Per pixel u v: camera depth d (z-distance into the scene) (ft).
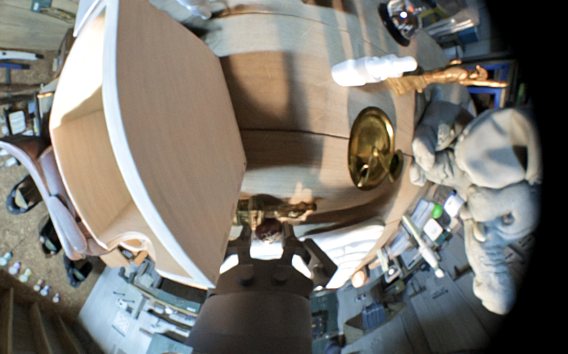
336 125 0.395
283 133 0.454
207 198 0.183
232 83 0.403
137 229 0.268
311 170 0.492
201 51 0.214
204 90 0.216
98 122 0.283
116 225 0.297
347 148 0.392
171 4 0.191
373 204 0.491
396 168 0.243
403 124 0.248
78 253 0.610
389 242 0.605
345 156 0.436
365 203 0.500
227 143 0.310
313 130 0.426
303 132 0.443
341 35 0.186
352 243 0.547
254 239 0.695
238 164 0.382
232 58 0.357
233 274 0.328
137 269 5.564
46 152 0.271
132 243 1.436
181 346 1.808
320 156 0.461
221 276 0.322
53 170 0.364
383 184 0.429
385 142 0.340
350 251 0.572
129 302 3.241
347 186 0.487
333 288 3.306
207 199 0.183
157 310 3.586
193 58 0.177
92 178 0.271
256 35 0.294
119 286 4.068
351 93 0.316
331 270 0.259
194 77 0.180
